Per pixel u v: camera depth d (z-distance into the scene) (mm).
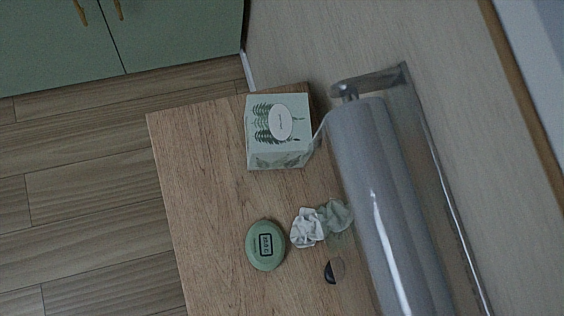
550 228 473
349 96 681
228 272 992
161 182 1023
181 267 984
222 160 1050
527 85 439
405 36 664
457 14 541
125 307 1673
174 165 1035
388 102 761
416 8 621
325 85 1042
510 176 514
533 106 435
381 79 689
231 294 981
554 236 470
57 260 1687
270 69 1534
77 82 1744
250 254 987
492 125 524
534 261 507
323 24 970
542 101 426
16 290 1648
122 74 1774
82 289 1672
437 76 608
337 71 951
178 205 1015
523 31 430
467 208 608
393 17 685
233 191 1036
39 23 1380
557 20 391
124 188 1776
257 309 980
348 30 852
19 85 1661
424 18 608
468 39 532
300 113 964
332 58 963
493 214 558
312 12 1019
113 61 1674
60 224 1718
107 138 1816
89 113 1832
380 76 677
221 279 987
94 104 1843
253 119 949
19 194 1729
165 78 1903
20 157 1762
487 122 531
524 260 522
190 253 993
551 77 410
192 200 1021
